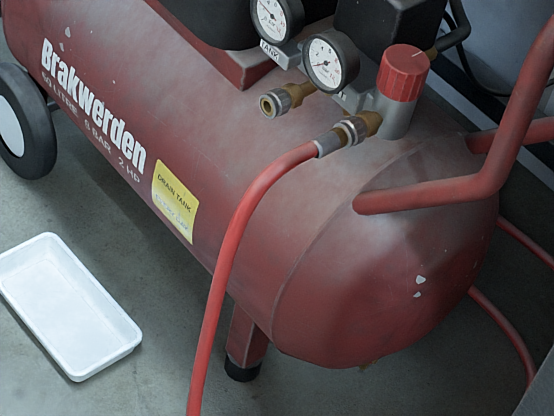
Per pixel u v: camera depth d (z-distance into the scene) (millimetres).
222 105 1112
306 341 1076
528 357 1343
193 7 1084
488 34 1585
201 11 1075
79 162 1510
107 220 1441
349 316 1045
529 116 813
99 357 1281
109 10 1213
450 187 903
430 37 1013
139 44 1181
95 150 1530
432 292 1074
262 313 1094
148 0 1182
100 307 1326
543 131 998
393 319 1061
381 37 982
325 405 1275
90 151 1528
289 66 1014
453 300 1134
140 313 1339
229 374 1285
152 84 1161
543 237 1517
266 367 1305
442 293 1090
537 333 1390
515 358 1357
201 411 1249
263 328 1120
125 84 1185
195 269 1400
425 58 945
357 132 945
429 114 1101
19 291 1335
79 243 1407
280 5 971
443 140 1068
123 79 1187
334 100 1085
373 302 1041
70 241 1407
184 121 1131
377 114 968
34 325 1267
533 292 1441
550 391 678
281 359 1316
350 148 1049
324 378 1303
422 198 934
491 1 1557
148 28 1182
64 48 1252
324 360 1102
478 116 1661
